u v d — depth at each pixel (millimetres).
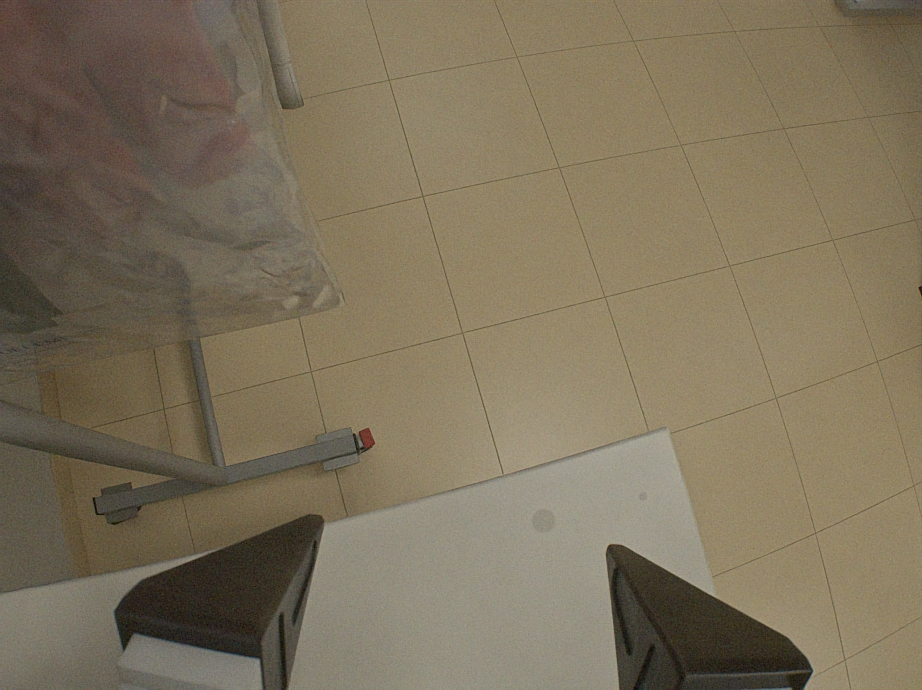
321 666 355
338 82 1456
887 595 1270
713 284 1406
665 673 110
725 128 1504
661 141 1480
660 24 1566
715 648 110
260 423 1270
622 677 133
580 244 1403
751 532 1286
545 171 1438
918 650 1243
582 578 377
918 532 1308
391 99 1454
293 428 1273
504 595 372
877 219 1486
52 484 1137
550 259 1390
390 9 1515
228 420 1267
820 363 1383
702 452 1318
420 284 1358
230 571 123
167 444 1246
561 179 1436
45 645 342
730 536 1282
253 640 101
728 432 1332
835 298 1423
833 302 1421
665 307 1385
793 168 1496
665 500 391
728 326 1386
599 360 1347
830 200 1484
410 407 1299
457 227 1392
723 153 1487
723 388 1353
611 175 1448
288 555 135
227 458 1250
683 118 1500
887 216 1491
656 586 138
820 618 1251
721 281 1409
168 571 118
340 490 1252
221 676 97
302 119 1427
